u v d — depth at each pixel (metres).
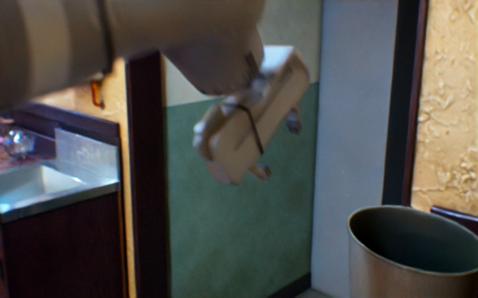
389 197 2.546
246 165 0.677
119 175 1.878
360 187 2.558
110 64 0.472
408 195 1.158
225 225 2.289
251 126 0.678
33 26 0.407
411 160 1.137
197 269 2.210
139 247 1.933
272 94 0.698
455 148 1.077
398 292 0.800
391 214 1.012
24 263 1.677
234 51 0.591
